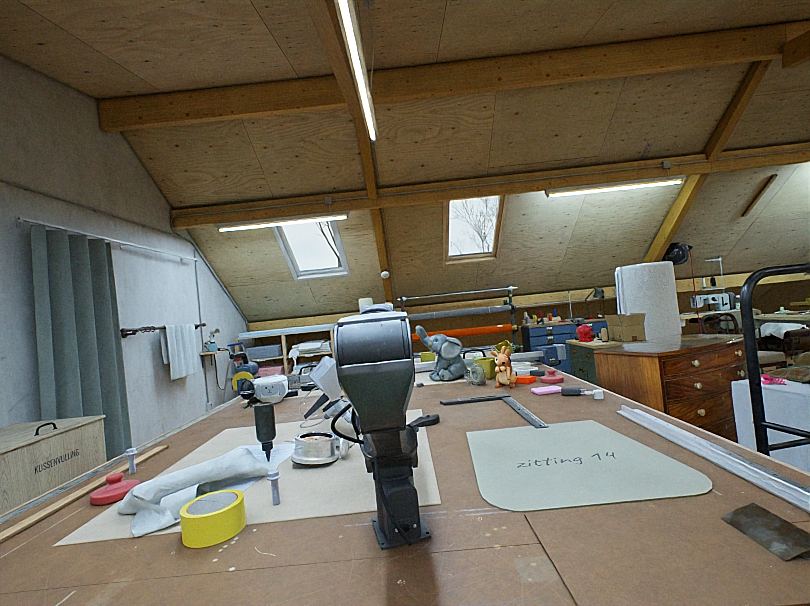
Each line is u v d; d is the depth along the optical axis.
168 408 4.240
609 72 3.580
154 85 3.495
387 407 0.449
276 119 3.941
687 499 0.653
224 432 1.372
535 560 0.544
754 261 6.159
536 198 4.921
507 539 0.597
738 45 3.563
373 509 0.726
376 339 0.427
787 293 6.892
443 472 0.860
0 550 0.723
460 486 0.786
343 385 0.430
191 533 0.662
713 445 0.852
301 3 2.565
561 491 0.721
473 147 4.322
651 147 4.476
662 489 0.694
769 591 0.449
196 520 0.660
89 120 3.551
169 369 4.322
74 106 3.402
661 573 0.492
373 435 0.500
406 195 4.581
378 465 0.640
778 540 0.520
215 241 5.111
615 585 0.479
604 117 4.159
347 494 0.798
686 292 6.670
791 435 1.850
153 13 2.520
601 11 3.038
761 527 0.547
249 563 0.603
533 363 2.156
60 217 3.148
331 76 3.627
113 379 3.297
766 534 0.535
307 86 3.630
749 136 4.455
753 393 1.268
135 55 2.985
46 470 2.111
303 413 1.405
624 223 5.351
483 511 0.684
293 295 6.046
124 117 3.657
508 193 4.578
